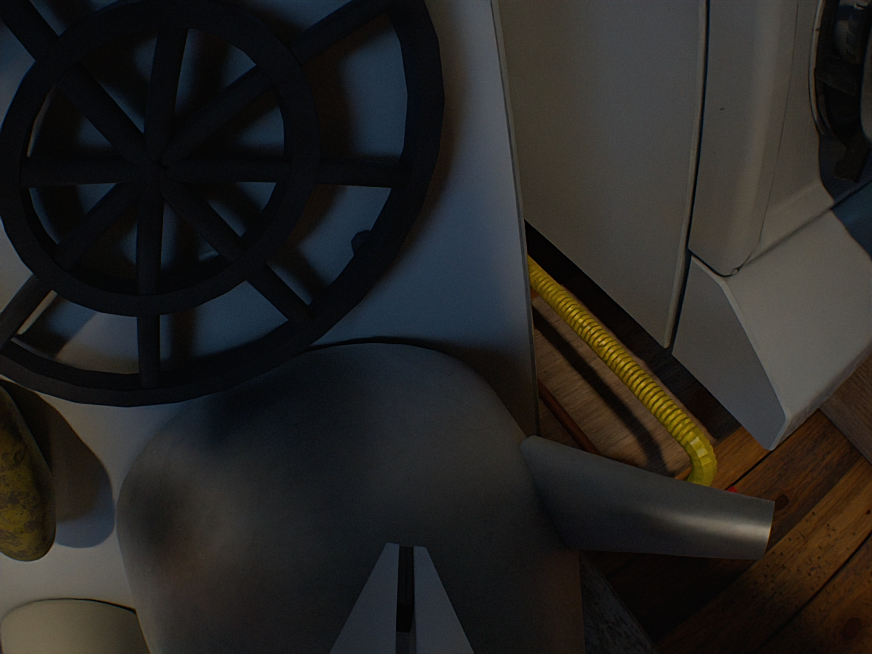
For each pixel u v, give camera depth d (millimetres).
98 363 176
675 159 329
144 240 144
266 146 162
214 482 180
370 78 164
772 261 354
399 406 208
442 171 201
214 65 137
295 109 143
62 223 139
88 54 114
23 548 163
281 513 169
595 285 668
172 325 184
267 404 197
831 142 333
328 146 173
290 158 155
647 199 378
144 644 265
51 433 181
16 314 132
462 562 175
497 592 176
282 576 158
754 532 179
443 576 169
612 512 204
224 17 116
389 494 178
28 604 226
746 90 245
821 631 409
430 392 222
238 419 194
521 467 218
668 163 337
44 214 134
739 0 214
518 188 225
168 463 191
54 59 98
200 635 157
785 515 504
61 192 134
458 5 160
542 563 196
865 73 230
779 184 328
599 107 373
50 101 115
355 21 135
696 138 304
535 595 186
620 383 572
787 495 517
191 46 129
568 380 586
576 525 209
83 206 141
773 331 342
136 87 128
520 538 193
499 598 176
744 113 255
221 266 166
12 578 212
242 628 154
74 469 197
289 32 141
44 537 171
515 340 288
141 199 137
